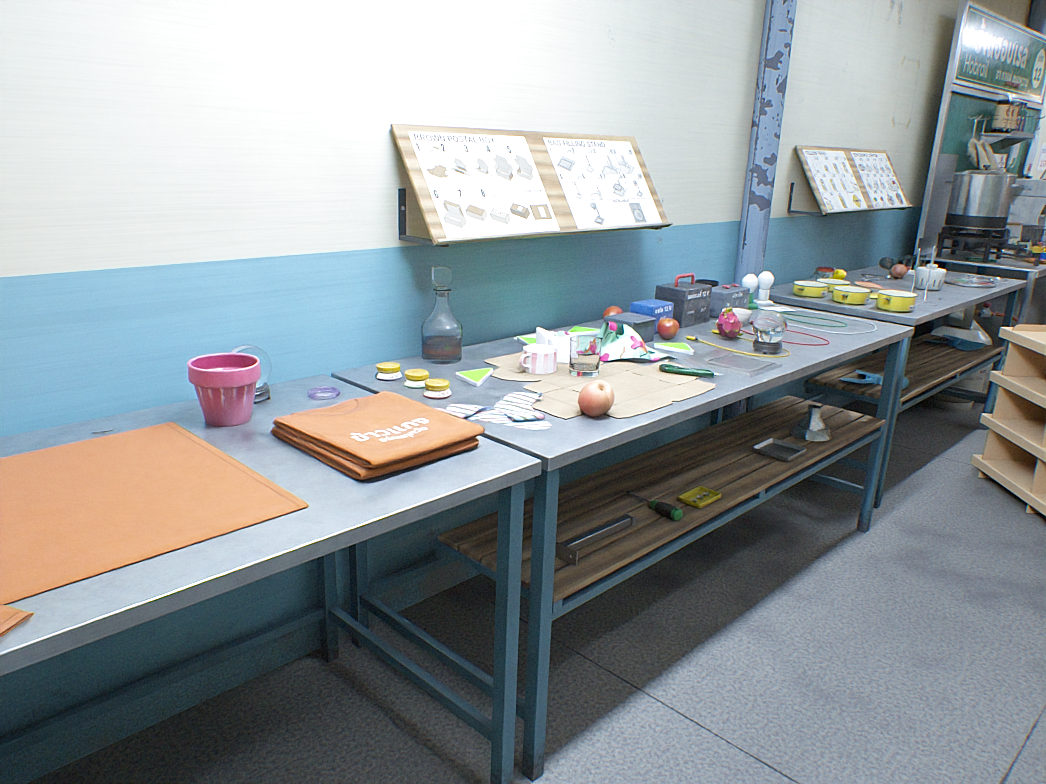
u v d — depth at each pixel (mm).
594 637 2352
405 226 2122
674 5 2702
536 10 2274
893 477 3610
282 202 1863
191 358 1795
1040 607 2599
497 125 2272
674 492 2238
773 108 3114
